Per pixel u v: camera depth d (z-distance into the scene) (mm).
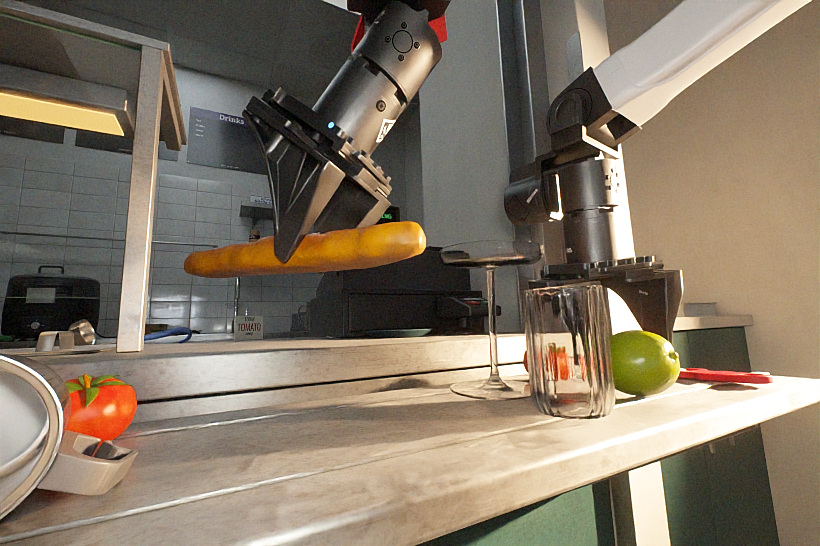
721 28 290
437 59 291
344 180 320
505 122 835
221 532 141
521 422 270
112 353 454
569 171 379
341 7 2008
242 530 142
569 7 756
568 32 756
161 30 2145
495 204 940
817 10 954
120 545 134
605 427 260
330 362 427
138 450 244
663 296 353
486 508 182
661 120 1289
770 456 1002
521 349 568
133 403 267
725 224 1112
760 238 1038
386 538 157
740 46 308
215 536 138
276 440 256
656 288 362
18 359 157
